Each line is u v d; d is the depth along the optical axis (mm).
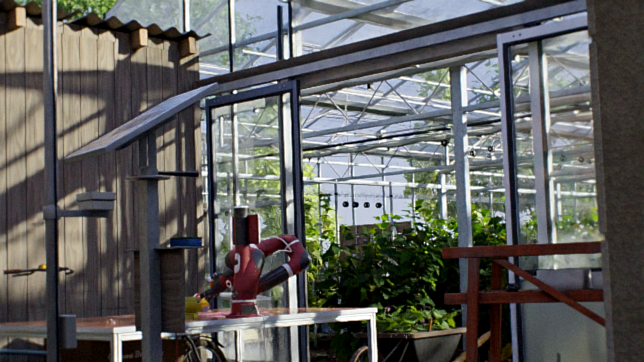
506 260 4366
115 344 4916
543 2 5900
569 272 4320
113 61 7532
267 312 6122
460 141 8863
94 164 7341
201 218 7998
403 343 7533
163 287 3456
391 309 8572
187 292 7840
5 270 6631
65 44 7249
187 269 7858
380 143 14570
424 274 8501
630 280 1252
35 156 7006
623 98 1267
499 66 6088
